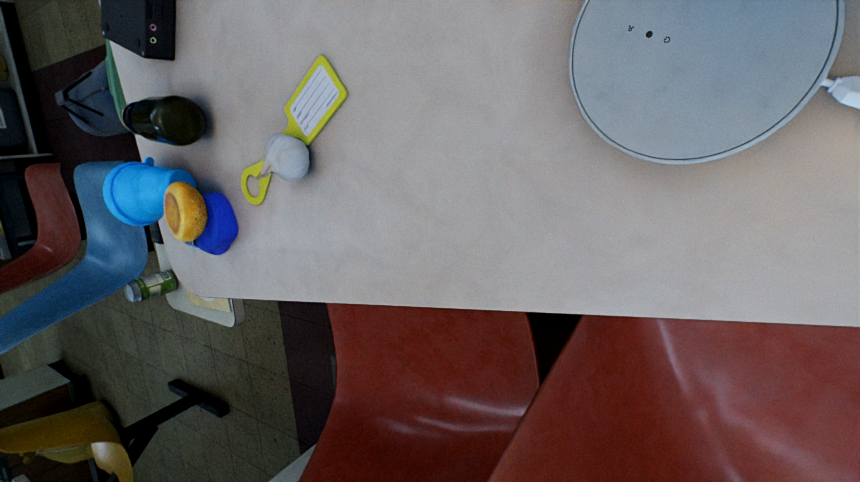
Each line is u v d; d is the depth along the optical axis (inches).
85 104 77.07
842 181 9.54
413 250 16.61
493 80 13.42
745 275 10.90
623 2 10.08
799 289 10.36
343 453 33.06
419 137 15.36
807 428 21.08
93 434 73.93
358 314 36.04
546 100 12.67
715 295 11.36
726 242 10.97
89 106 76.56
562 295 13.68
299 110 18.21
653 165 11.50
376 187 16.95
